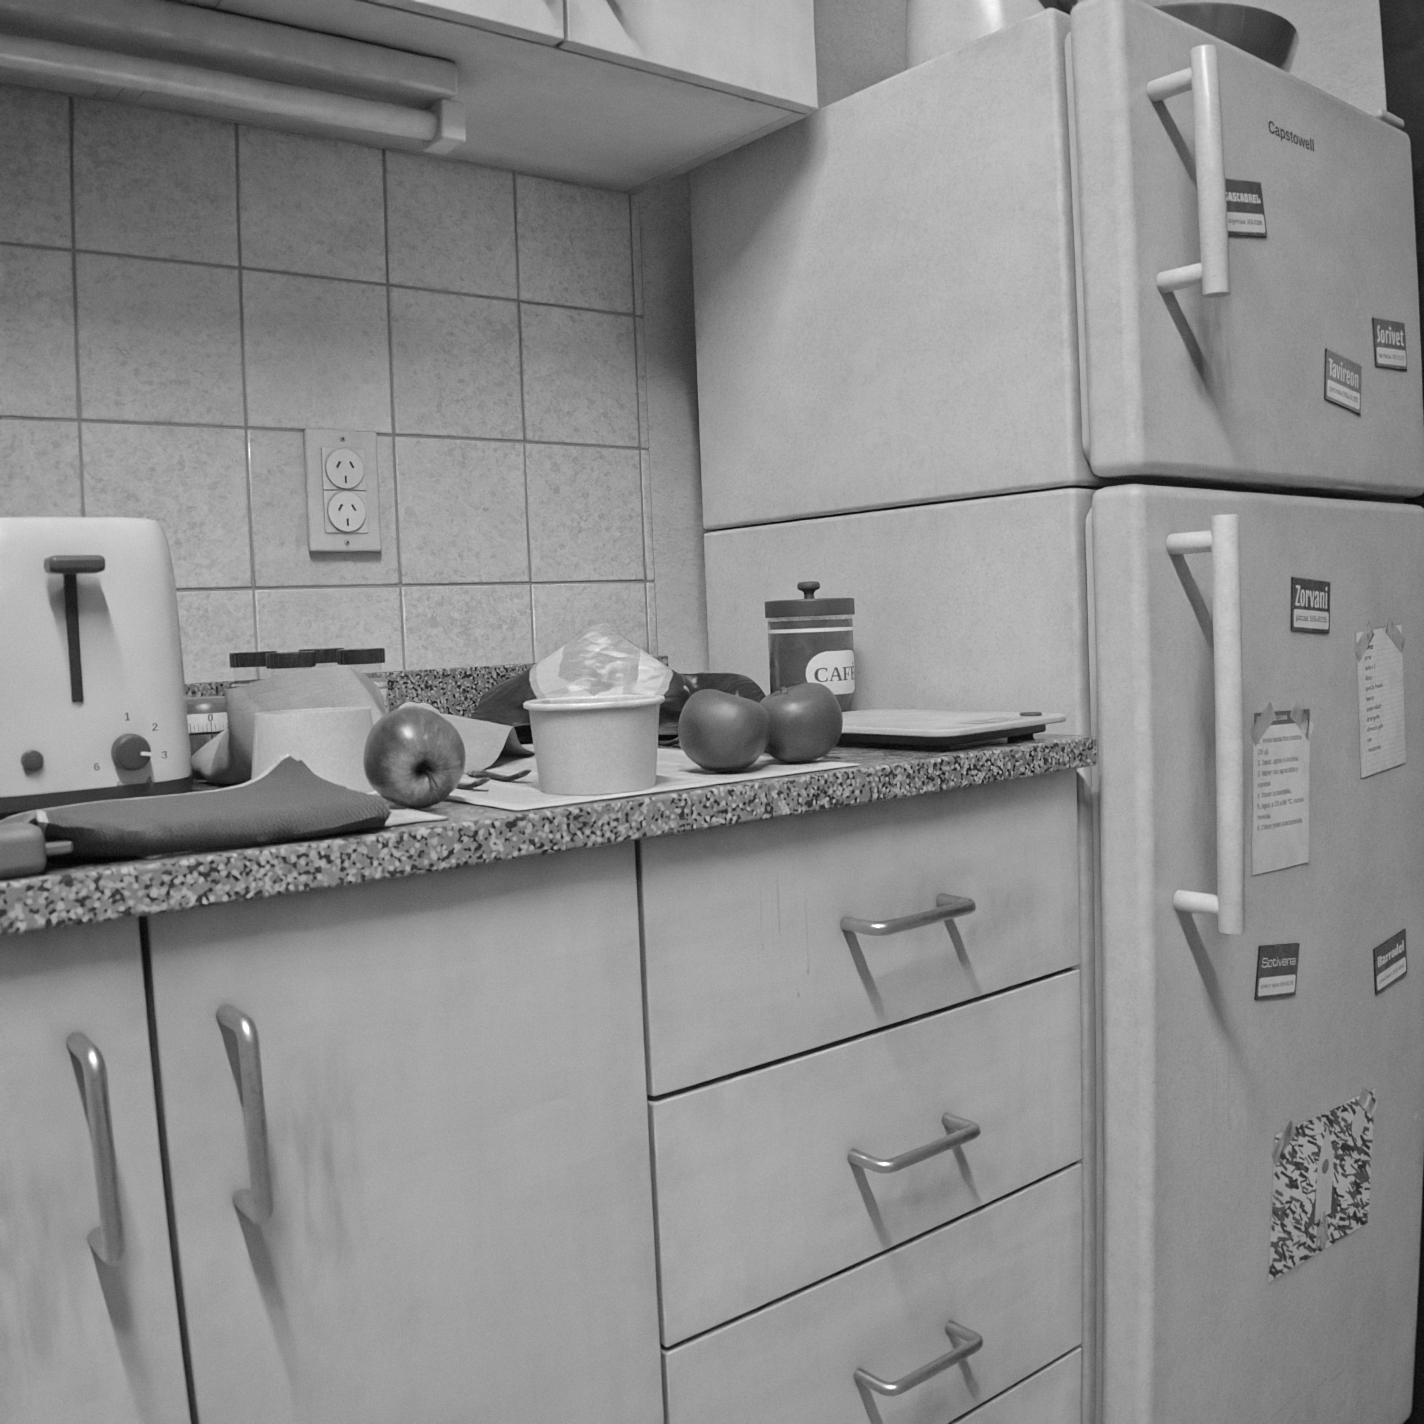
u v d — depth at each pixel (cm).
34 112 113.1
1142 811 110.3
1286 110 123.3
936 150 121.9
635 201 153.9
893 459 128.9
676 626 159.4
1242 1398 123.3
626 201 153.1
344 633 133.1
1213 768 116.1
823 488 136.7
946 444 123.7
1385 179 136.5
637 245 154.2
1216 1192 118.6
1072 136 111.8
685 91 122.9
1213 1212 118.4
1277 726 122.7
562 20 110.7
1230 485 122.9
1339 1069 132.8
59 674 82.2
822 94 172.5
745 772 93.1
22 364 113.5
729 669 150.2
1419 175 144.6
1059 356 113.3
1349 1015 133.8
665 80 120.1
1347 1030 133.6
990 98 116.7
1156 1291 113.0
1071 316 112.8
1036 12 123.6
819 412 136.3
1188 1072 114.9
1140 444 108.6
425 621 138.6
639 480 155.1
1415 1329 148.0
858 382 131.8
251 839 67.6
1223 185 105.0
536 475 146.5
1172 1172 113.8
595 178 146.5
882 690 132.2
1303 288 125.2
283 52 103.7
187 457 122.9
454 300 139.8
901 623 129.6
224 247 124.4
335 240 131.3
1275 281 121.9
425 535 138.4
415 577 137.8
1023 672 118.7
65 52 94.9
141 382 120.0
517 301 144.7
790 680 125.8
